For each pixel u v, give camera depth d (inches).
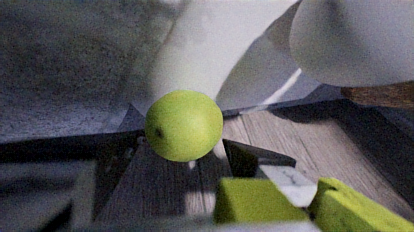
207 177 6.12
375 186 6.48
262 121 7.95
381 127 8.29
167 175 6.06
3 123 2.92
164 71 3.81
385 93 4.51
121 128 6.66
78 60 2.52
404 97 4.28
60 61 2.40
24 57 2.16
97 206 2.05
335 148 7.34
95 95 3.33
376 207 2.04
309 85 6.36
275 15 3.04
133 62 3.11
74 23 2.07
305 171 6.57
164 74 3.91
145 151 6.56
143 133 3.81
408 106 4.58
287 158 2.75
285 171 2.48
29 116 2.99
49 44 2.14
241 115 8.07
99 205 2.10
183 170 6.21
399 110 8.33
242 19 2.96
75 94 3.04
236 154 3.45
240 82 5.01
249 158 2.81
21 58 2.16
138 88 4.21
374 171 6.85
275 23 3.21
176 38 3.03
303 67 2.70
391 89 4.33
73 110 3.33
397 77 2.06
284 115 8.29
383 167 6.99
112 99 3.71
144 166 6.20
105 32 2.36
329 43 1.97
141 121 6.44
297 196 2.15
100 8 2.07
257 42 3.57
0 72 2.23
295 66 4.84
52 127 3.45
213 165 6.42
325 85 7.03
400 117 8.24
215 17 2.81
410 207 6.18
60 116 3.29
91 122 3.91
